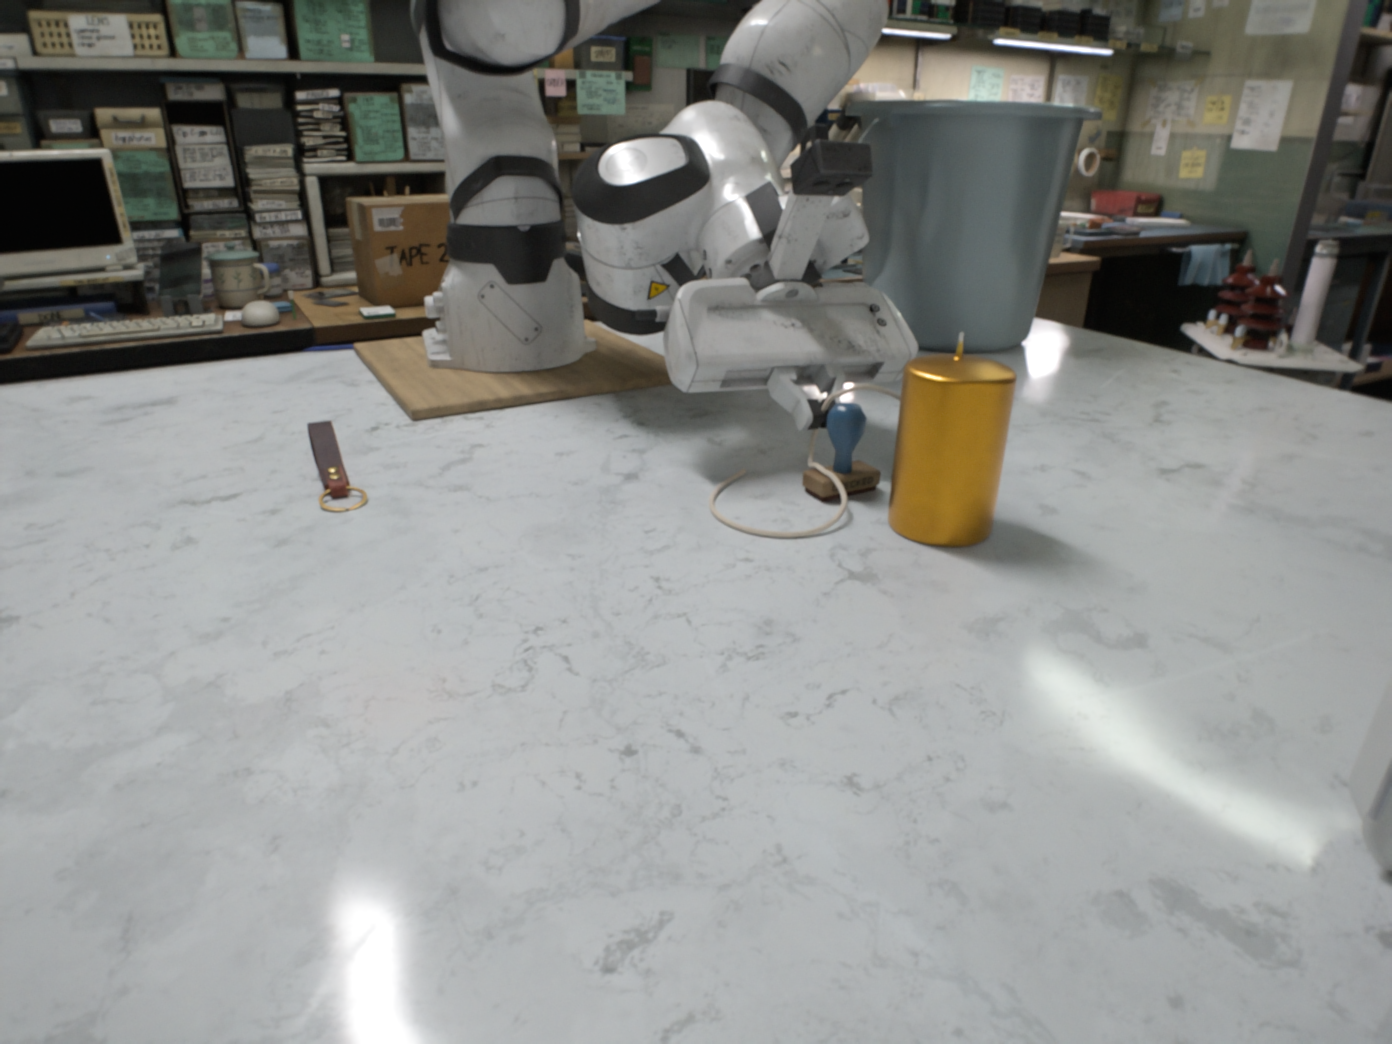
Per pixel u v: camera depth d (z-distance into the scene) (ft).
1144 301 10.868
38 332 4.545
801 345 2.157
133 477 2.121
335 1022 0.836
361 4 5.594
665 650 1.449
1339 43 8.450
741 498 2.042
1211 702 1.329
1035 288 3.358
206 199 5.680
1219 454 2.366
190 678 1.356
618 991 0.874
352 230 5.575
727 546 1.809
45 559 1.717
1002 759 1.206
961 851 1.051
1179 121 10.014
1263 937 0.935
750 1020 0.847
